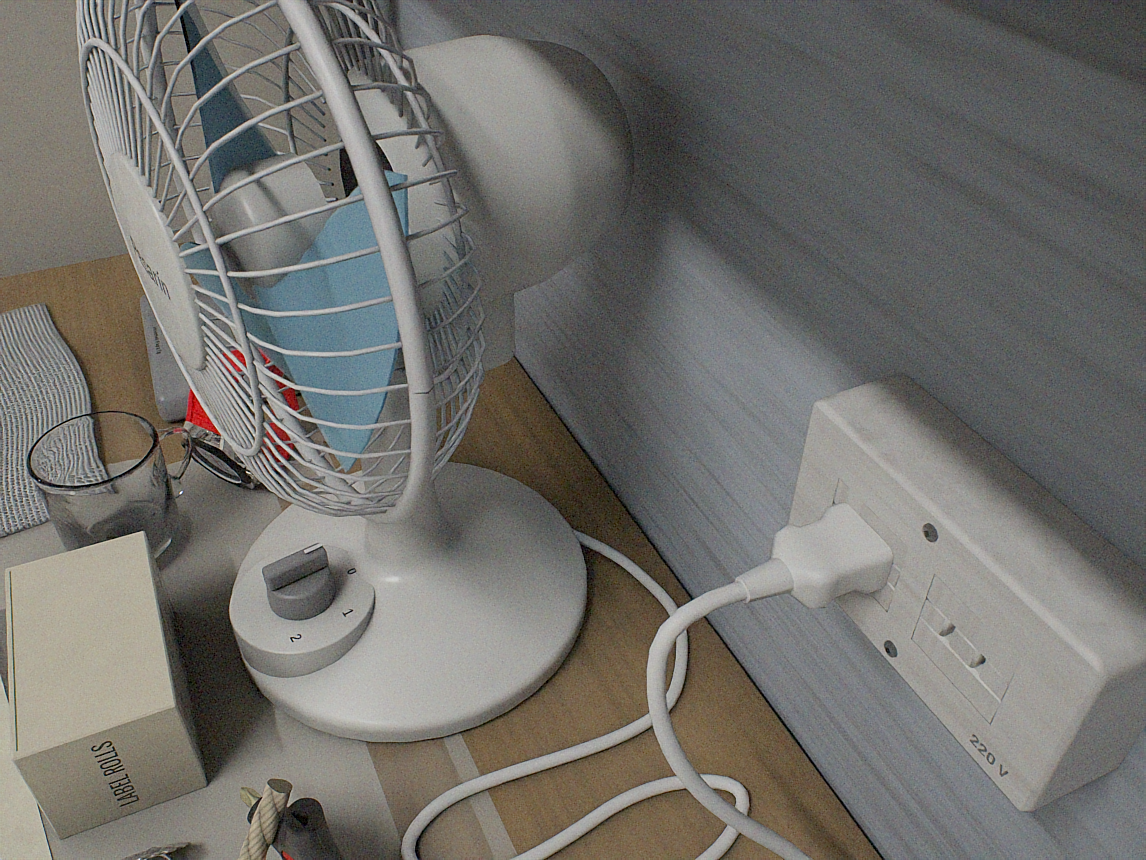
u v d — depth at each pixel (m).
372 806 0.451
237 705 0.490
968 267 0.304
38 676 0.428
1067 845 0.333
